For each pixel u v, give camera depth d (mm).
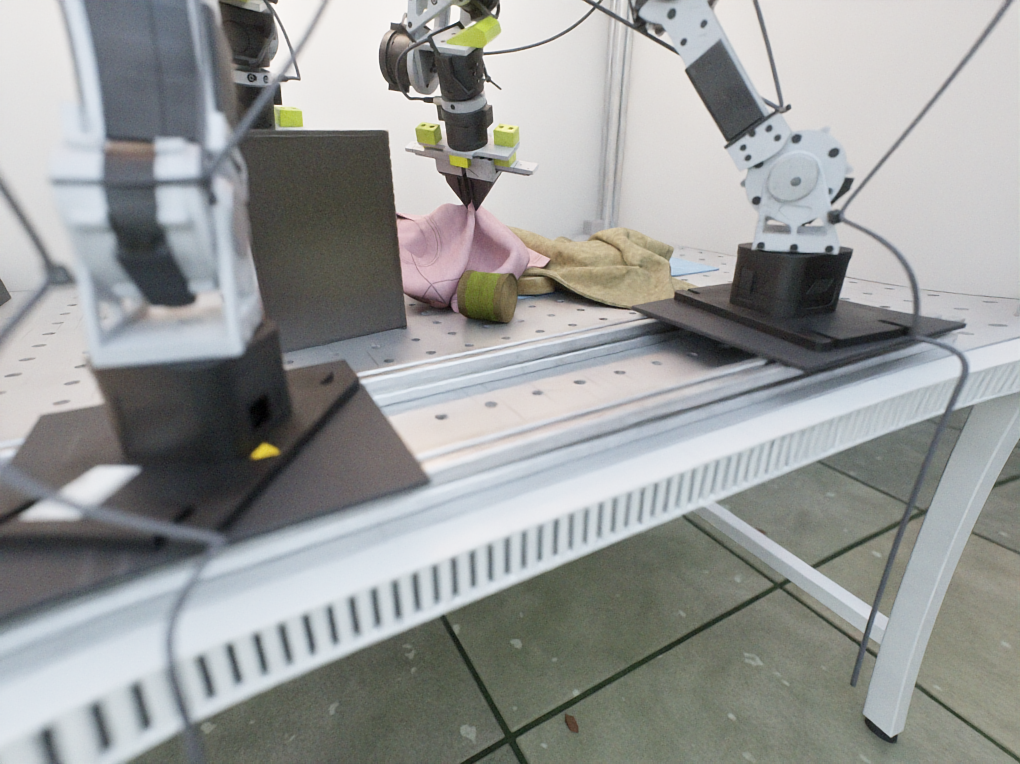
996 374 575
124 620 280
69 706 248
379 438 370
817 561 1376
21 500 301
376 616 316
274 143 553
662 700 1042
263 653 289
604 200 1334
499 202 1239
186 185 289
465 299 702
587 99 1248
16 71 838
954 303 744
